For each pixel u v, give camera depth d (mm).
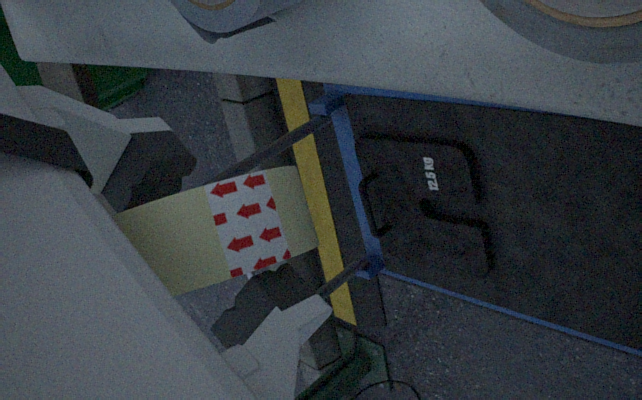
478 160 1102
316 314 132
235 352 107
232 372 93
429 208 1258
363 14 304
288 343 119
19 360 71
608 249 980
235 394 90
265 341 118
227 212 127
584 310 1080
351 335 1992
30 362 72
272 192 135
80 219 96
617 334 1045
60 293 83
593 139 906
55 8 577
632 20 165
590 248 1008
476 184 1119
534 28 192
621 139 869
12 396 67
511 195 1085
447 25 271
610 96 229
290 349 118
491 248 1181
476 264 1200
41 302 80
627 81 220
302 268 1909
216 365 92
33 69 1899
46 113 124
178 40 440
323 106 1260
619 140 872
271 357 112
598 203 954
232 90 1625
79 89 1448
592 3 186
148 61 489
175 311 95
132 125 143
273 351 114
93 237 95
